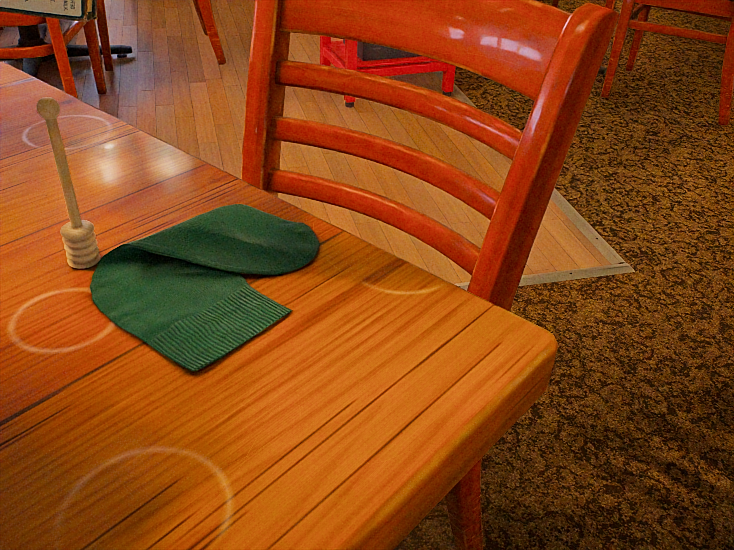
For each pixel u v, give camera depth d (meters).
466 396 0.383
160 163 0.588
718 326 1.676
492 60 0.765
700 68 3.192
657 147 2.482
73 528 0.308
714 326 1.675
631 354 1.582
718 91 2.962
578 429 1.393
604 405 1.449
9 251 0.476
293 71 0.894
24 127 0.633
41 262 0.467
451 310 0.443
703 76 3.106
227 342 0.407
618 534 1.203
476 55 0.780
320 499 0.325
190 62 2.986
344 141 0.898
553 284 1.787
